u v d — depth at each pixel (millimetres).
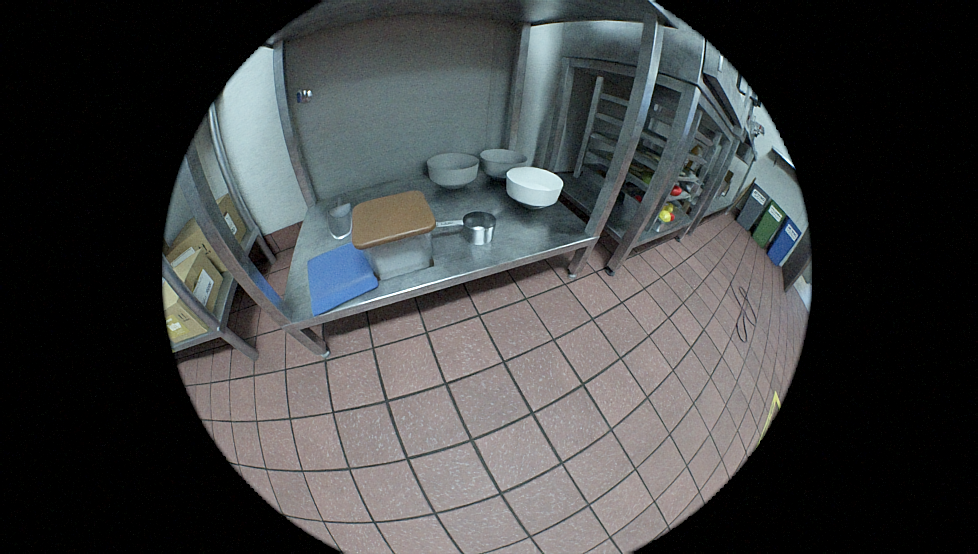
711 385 465
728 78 165
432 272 490
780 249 1031
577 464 371
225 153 346
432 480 339
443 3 289
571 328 639
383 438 394
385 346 562
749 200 1344
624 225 754
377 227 393
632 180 743
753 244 1318
